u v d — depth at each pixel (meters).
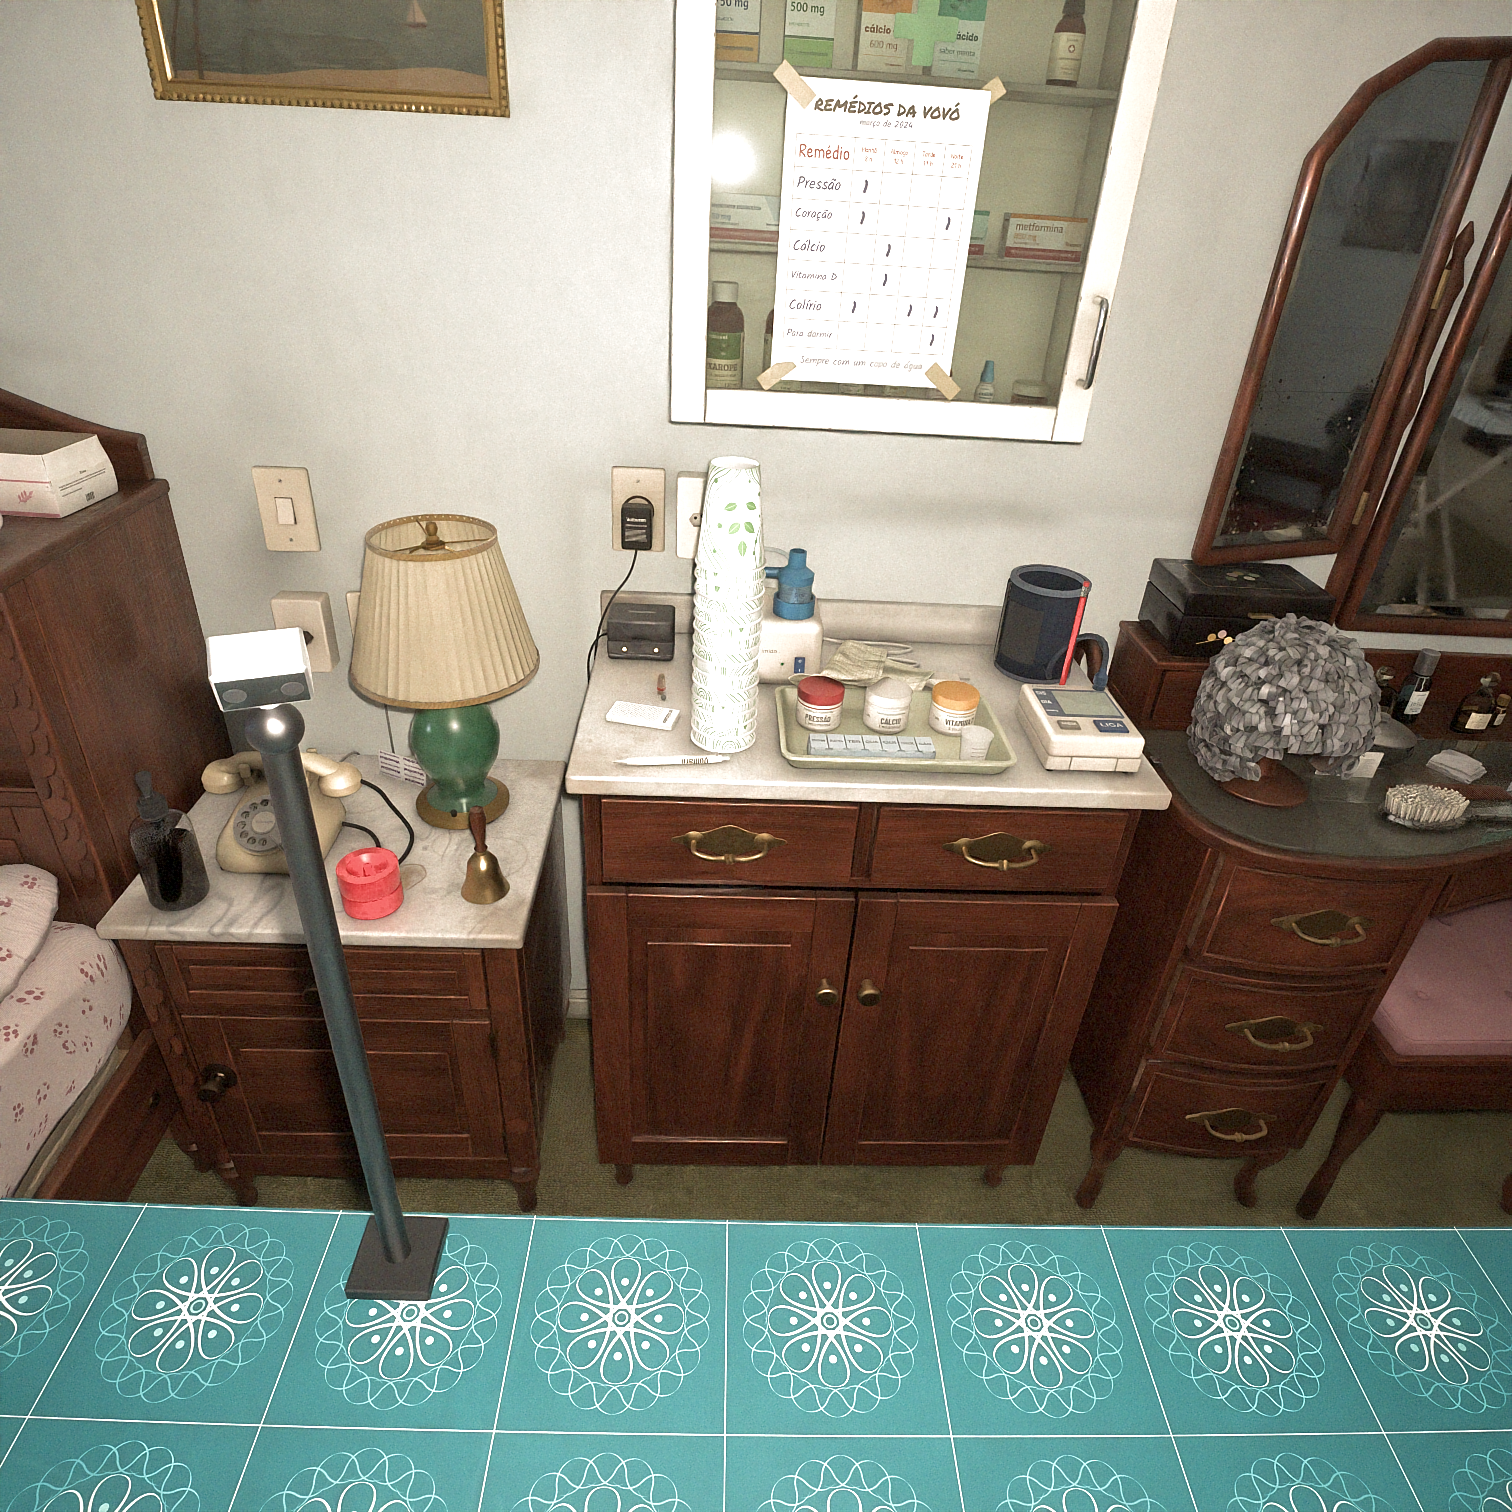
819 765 1.121
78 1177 1.159
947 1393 0.652
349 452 1.305
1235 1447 0.631
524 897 1.239
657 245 1.190
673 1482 0.598
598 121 1.120
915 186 1.023
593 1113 1.669
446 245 1.181
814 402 1.131
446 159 1.134
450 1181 1.541
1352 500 1.311
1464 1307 0.721
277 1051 1.285
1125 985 1.408
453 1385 0.639
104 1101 1.226
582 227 1.176
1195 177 1.170
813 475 1.344
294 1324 0.666
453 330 1.231
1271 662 1.152
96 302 1.197
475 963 1.210
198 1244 0.710
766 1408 0.638
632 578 1.412
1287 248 1.075
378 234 1.172
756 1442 0.620
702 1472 0.604
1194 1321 0.703
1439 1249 0.762
